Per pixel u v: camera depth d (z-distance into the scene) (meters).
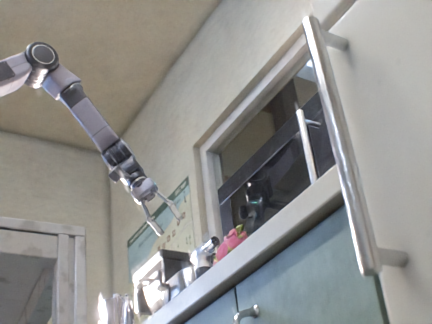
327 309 0.841
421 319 0.636
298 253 0.920
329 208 0.873
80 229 0.935
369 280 0.784
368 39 0.797
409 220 0.681
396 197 0.705
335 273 0.842
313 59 0.786
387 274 0.693
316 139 1.167
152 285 1.797
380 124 0.750
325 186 0.864
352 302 0.802
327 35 0.815
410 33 0.731
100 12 2.652
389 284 0.687
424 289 0.642
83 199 3.280
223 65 2.536
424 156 0.679
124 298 1.634
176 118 2.824
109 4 2.620
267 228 0.965
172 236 2.632
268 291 0.965
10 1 2.540
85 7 2.619
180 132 2.760
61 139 3.354
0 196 3.051
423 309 0.637
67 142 3.381
